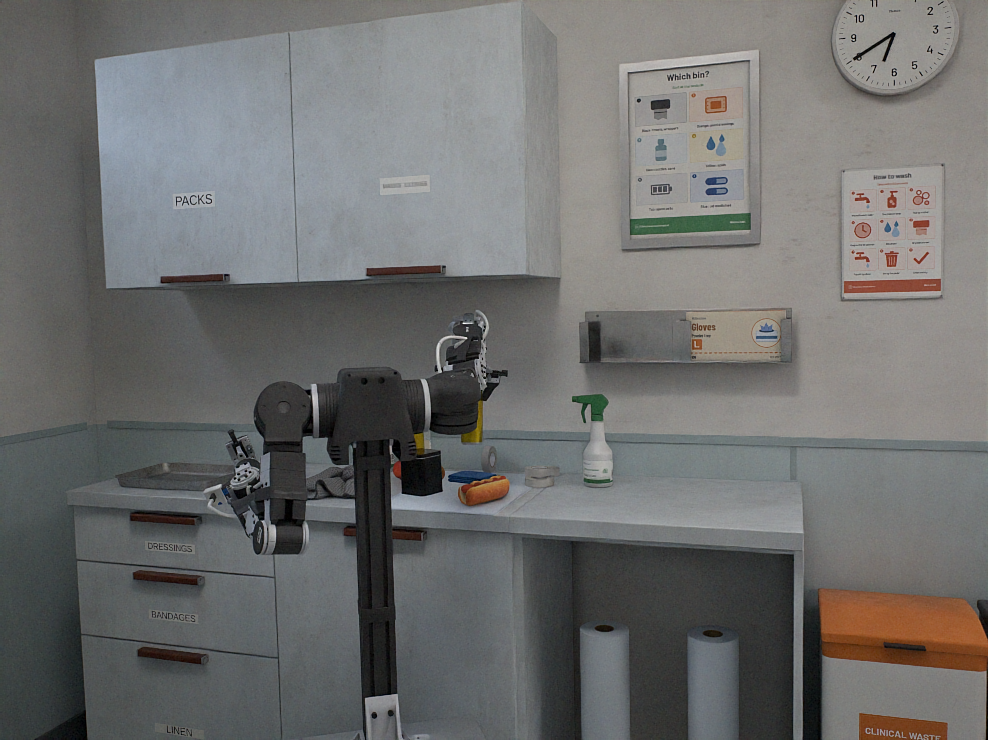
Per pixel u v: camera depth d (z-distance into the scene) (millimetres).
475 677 2013
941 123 2062
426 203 2138
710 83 2214
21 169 2618
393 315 2538
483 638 1999
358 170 2189
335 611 2116
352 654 2109
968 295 2070
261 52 2250
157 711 2306
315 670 2145
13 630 2590
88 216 2853
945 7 2009
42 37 2689
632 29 2269
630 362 2249
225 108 2295
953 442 2099
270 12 2593
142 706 2321
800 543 1747
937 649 1845
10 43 2579
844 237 2140
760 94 2183
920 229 2086
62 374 2766
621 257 2320
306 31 2206
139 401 2841
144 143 2382
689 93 2231
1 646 2550
